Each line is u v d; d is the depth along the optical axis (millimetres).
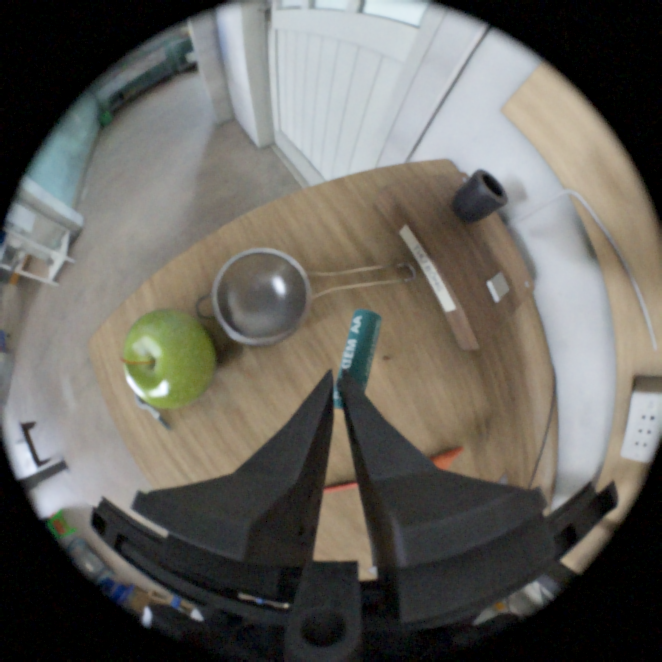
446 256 173
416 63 115
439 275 176
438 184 181
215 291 133
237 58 346
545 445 217
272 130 905
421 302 198
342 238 194
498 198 124
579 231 110
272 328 181
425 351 195
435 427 192
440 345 198
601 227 70
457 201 160
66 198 583
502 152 146
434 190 179
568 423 202
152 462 154
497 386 205
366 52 193
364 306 191
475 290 174
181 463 159
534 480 211
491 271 180
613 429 88
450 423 194
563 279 165
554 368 225
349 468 179
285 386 179
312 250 190
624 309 72
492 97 90
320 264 189
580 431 171
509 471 203
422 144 249
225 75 562
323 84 388
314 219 192
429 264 180
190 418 166
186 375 110
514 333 213
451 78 103
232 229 182
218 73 516
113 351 157
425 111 189
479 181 123
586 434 155
